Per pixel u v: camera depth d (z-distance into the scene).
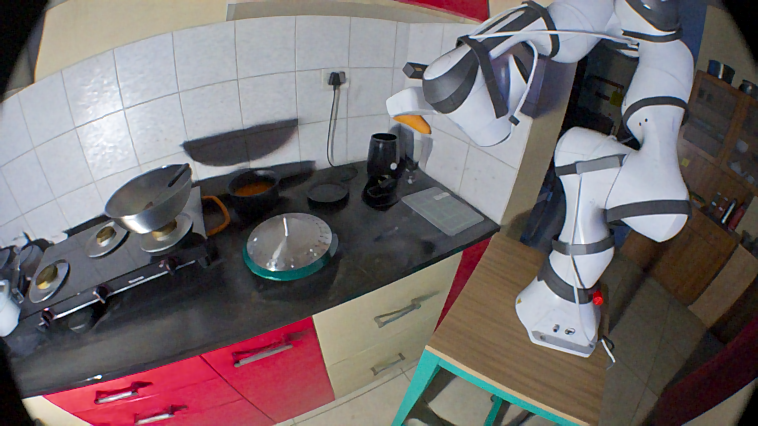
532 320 0.470
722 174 1.154
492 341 0.462
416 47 0.901
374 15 0.721
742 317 0.859
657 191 0.238
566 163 0.362
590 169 0.318
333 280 0.615
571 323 0.420
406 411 0.715
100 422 0.348
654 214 0.240
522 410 1.047
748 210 0.943
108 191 0.596
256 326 0.491
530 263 0.643
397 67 0.982
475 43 0.317
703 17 0.870
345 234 0.751
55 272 0.344
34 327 0.282
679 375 0.977
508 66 0.368
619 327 1.408
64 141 0.414
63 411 0.253
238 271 0.604
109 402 0.349
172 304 0.490
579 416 0.318
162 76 0.549
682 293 1.476
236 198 0.765
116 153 0.565
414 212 0.861
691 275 1.386
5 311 0.212
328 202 0.835
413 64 0.505
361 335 0.767
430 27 0.804
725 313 1.035
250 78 0.723
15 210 0.334
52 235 0.482
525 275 0.608
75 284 0.360
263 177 0.908
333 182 0.943
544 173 0.844
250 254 0.577
